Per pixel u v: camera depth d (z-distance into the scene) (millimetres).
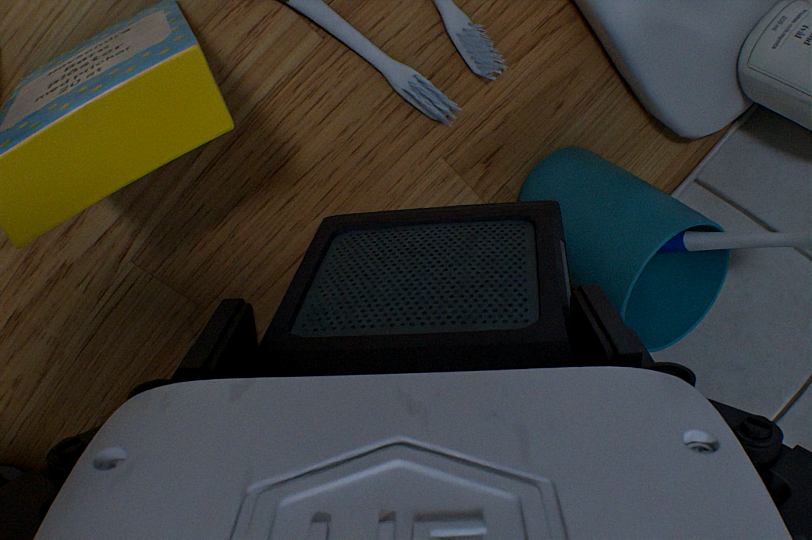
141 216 271
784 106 312
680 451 80
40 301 268
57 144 147
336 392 98
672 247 289
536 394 95
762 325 322
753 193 363
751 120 387
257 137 275
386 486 78
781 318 316
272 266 311
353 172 303
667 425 86
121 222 268
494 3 285
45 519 74
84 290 276
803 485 98
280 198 294
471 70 299
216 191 280
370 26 269
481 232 204
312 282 194
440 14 278
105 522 71
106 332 291
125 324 293
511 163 336
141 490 77
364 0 261
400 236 210
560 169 326
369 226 219
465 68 297
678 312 313
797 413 286
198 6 235
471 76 301
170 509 73
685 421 86
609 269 279
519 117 323
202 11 237
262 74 261
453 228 209
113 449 87
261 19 248
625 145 362
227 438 87
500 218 211
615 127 352
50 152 148
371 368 157
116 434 90
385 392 97
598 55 322
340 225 221
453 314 169
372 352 160
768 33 313
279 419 91
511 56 303
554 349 151
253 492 77
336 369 159
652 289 329
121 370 305
